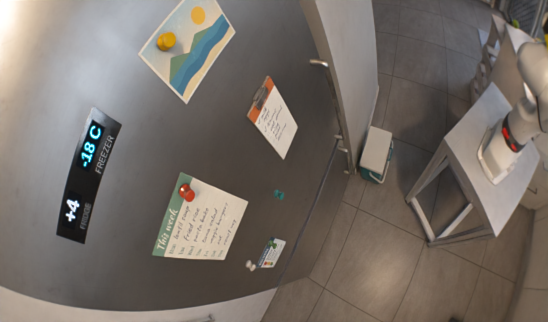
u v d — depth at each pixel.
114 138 0.205
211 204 0.381
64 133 0.147
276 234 0.655
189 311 0.635
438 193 1.046
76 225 0.176
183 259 0.356
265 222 0.572
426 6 1.456
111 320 0.364
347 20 0.636
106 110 0.188
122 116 0.208
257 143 0.444
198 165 0.333
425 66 1.341
